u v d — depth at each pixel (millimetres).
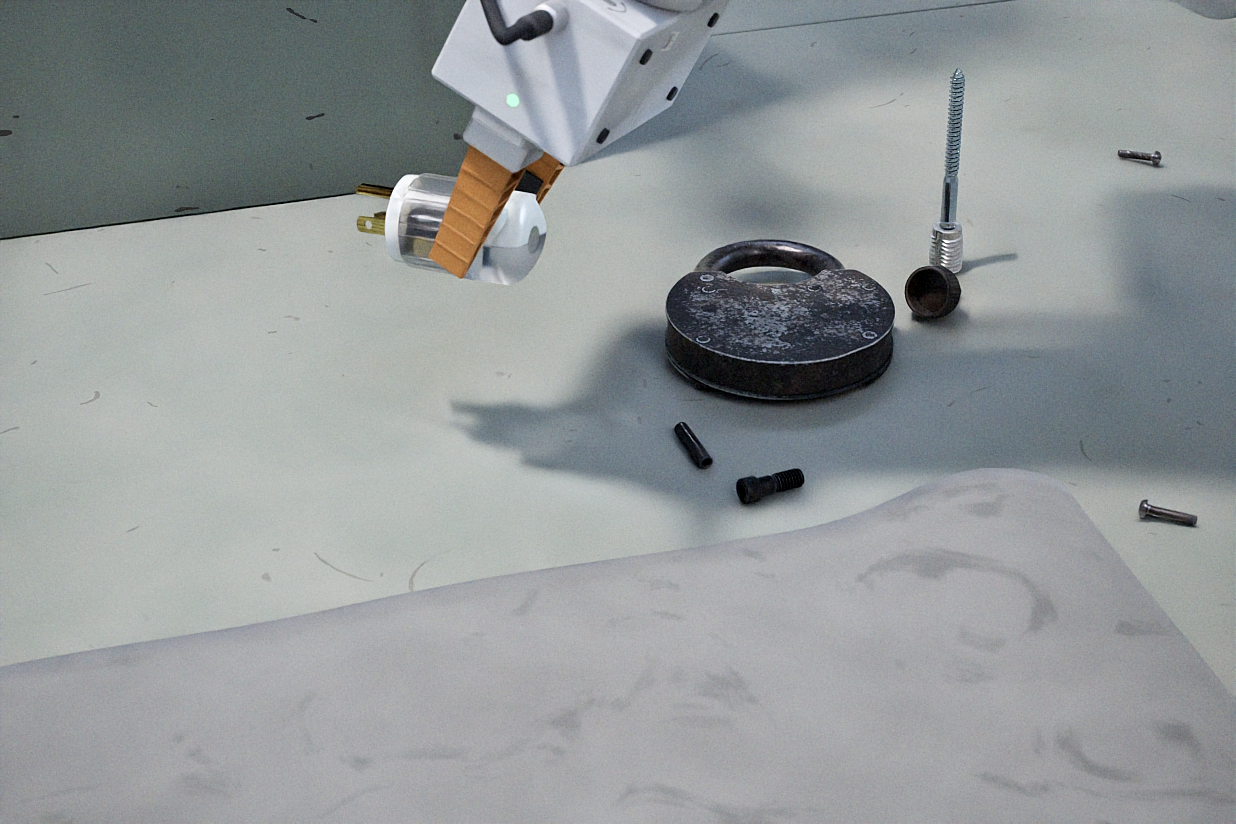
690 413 953
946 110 1218
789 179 1147
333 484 910
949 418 948
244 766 757
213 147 1105
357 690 790
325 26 1089
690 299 989
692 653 806
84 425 951
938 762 754
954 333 1009
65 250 1089
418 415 955
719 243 1087
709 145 1183
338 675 797
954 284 1007
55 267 1074
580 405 960
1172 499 893
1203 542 868
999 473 876
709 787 746
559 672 797
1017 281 1050
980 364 986
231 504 898
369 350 1003
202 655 808
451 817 735
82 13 1054
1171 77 1253
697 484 907
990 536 834
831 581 841
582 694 787
